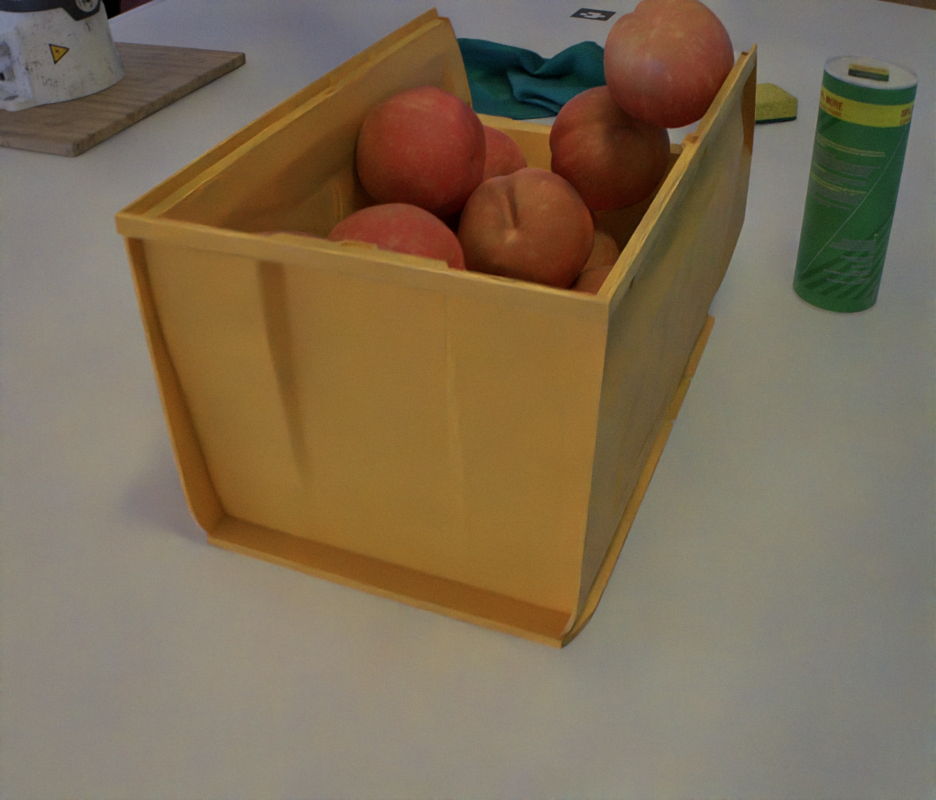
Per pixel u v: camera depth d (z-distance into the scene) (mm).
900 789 446
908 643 516
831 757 463
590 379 434
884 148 694
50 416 689
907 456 638
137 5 3013
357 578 557
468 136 638
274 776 463
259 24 1427
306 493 559
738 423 669
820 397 690
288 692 503
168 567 573
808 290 777
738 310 780
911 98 681
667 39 621
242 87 1208
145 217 467
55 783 457
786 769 459
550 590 530
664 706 492
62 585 561
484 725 486
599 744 475
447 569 551
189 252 480
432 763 469
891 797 443
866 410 677
